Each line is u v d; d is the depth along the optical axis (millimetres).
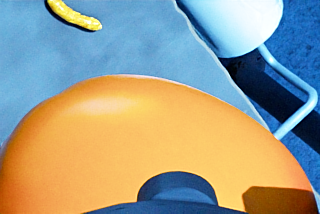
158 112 194
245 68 1542
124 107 195
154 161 186
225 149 189
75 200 186
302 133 1397
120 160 187
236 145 191
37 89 520
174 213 101
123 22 526
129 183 184
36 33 505
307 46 1639
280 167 195
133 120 192
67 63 522
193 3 634
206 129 192
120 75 210
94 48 525
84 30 517
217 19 642
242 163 189
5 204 196
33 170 193
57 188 188
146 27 534
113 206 105
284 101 1445
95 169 187
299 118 655
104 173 186
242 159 189
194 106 197
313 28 1627
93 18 512
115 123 192
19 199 193
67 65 522
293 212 191
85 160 189
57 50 515
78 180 187
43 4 499
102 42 525
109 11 519
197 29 657
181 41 549
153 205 104
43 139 196
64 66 522
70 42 516
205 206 104
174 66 555
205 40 665
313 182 1798
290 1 1578
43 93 523
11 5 491
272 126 1687
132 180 184
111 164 187
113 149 188
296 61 1643
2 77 507
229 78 577
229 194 184
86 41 521
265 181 189
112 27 524
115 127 191
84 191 186
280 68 692
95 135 191
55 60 517
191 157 187
